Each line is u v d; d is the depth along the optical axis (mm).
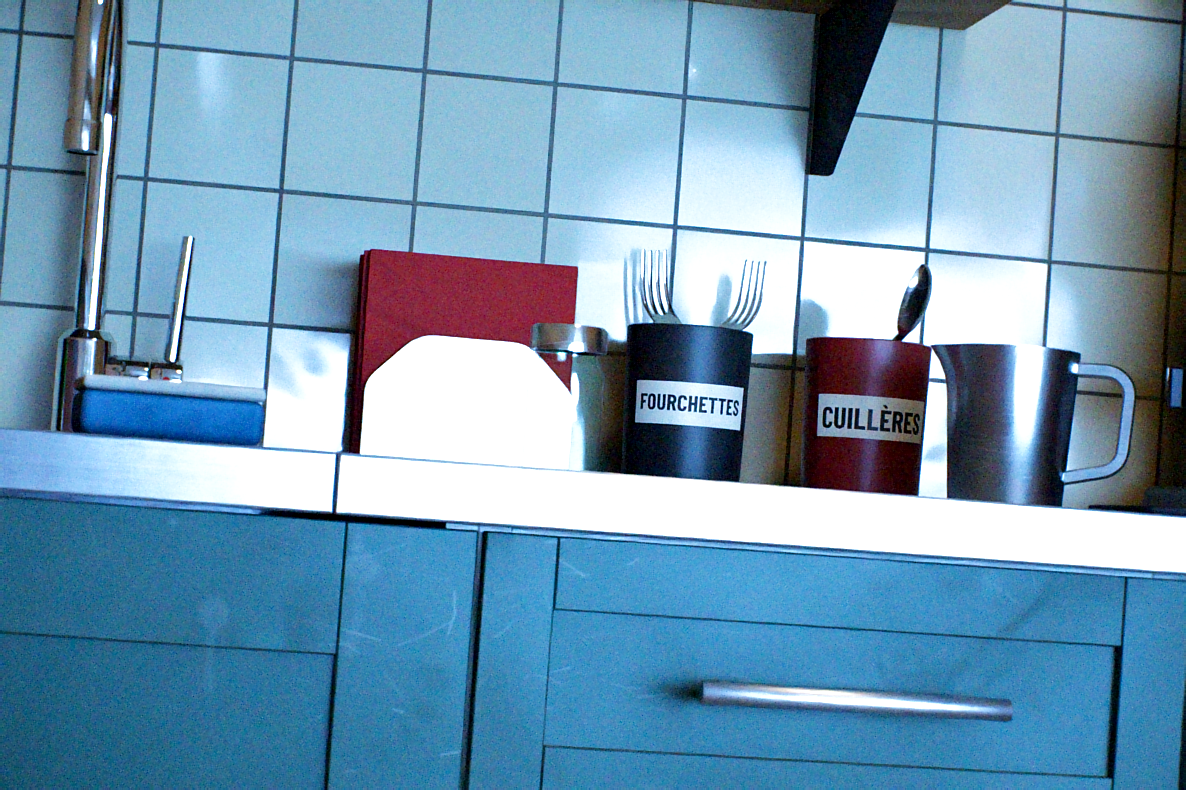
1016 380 1595
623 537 1350
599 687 1334
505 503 1301
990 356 1599
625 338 1895
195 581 1295
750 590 1340
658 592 1332
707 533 1317
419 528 1313
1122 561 1352
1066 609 1367
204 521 1296
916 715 1310
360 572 1308
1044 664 1372
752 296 1911
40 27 1834
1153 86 1968
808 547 1326
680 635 1341
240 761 1303
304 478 1285
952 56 1942
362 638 1307
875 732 1356
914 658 1361
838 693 1302
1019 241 1946
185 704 1299
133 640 1289
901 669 1360
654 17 1906
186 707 1299
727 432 1773
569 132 1893
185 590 1294
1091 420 1951
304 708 1309
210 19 1854
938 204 1937
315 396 1857
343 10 1870
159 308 1841
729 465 1777
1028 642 1371
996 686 1368
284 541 1302
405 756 1308
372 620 1308
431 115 1877
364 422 1749
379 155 1870
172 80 1848
